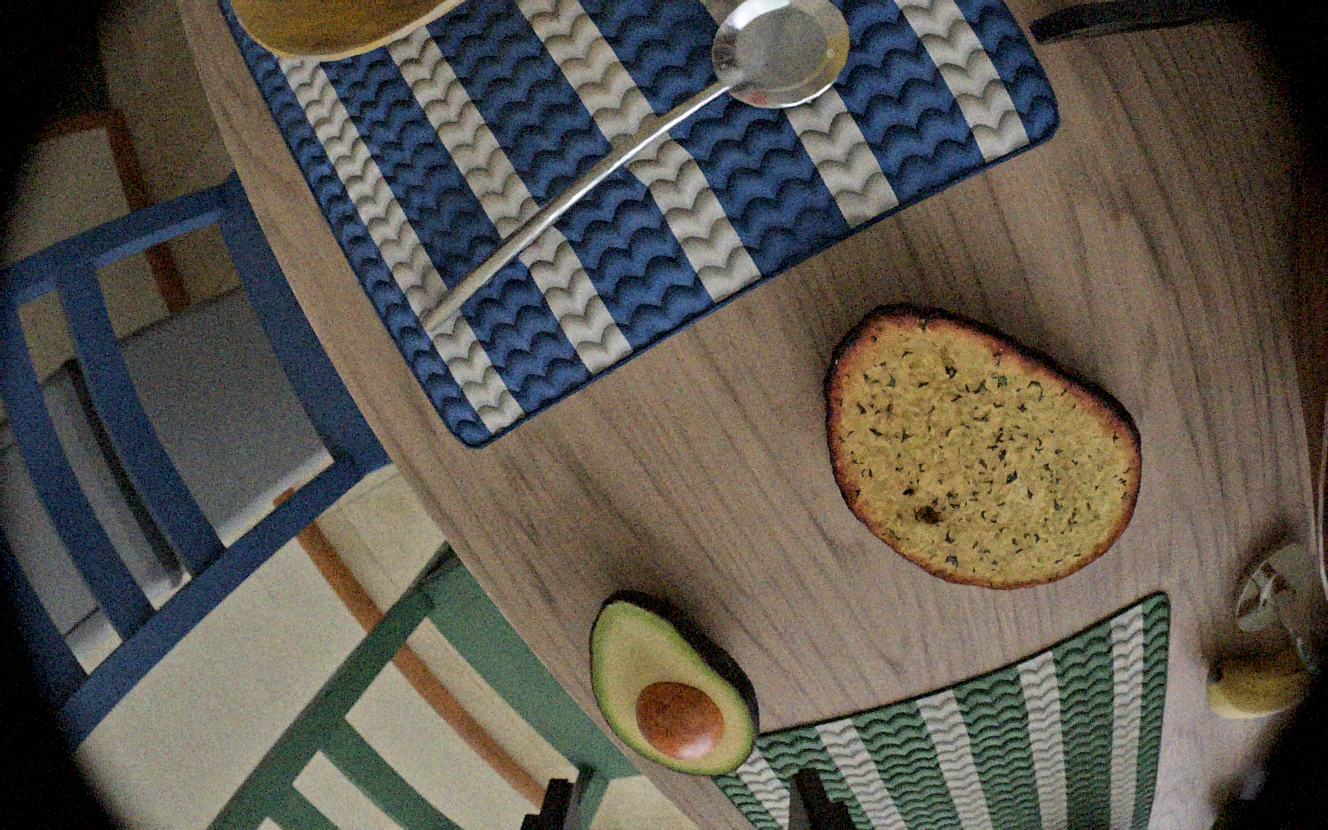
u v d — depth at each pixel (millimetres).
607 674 256
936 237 195
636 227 212
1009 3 156
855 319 211
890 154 186
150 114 1056
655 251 214
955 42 166
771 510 246
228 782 853
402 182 222
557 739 794
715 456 242
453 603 725
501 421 253
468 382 248
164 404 698
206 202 554
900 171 187
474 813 1382
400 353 250
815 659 271
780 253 207
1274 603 189
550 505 266
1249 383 179
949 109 175
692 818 344
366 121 215
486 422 254
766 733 296
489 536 281
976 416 196
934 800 298
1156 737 255
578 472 257
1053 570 210
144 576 589
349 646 1328
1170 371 189
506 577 288
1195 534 209
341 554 1407
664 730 237
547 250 222
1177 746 257
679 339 227
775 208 201
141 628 378
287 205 238
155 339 703
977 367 190
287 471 895
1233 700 203
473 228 224
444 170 217
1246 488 195
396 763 1268
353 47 141
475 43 196
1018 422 193
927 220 193
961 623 249
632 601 243
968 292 199
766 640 272
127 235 451
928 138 181
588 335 230
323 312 255
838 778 301
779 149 193
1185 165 159
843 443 209
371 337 254
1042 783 280
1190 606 222
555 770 1574
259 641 1106
